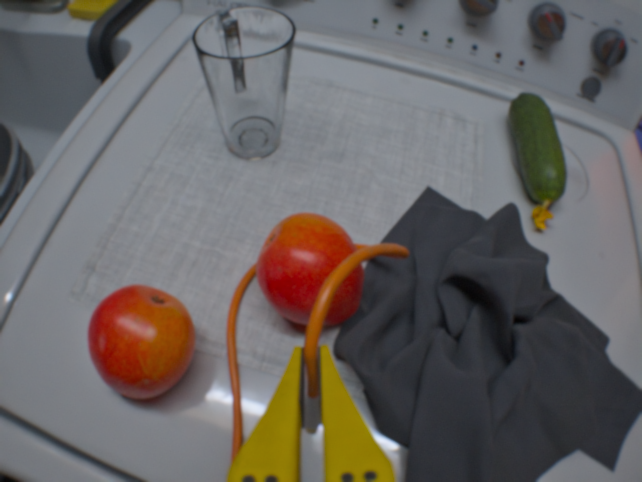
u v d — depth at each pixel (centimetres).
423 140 42.1
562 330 29.8
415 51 50.3
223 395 27.8
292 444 13.6
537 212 37.1
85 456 25.9
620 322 33.1
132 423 25.9
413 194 38.4
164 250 33.2
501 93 49.2
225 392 28.0
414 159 40.6
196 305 31.1
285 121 41.9
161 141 39.3
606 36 40.8
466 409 25.1
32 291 30.1
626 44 40.3
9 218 38.7
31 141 79.9
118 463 24.5
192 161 38.2
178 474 24.6
